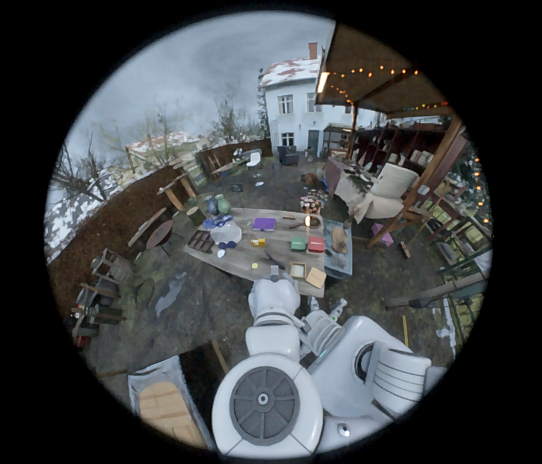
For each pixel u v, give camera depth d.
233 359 0.586
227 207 0.737
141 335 0.578
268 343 0.064
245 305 0.964
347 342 0.168
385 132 0.626
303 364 0.513
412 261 0.795
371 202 0.686
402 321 0.445
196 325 0.807
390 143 0.603
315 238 0.462
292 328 0.079
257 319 0.107
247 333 0.078
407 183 0.454
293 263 0.446
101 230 0.851
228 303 0.988
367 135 1.070
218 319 0.866
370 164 1.085
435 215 1.140
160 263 1.475
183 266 1.383
